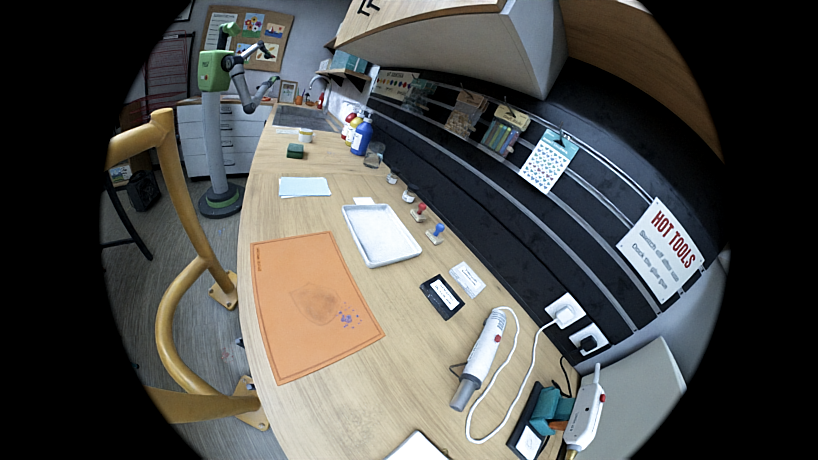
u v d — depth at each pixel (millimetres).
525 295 426
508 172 429
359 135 732
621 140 203
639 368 121
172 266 514
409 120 681
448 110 534
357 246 364
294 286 240
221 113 845
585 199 293
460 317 337
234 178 1366
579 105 254
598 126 235
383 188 637
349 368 190
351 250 359
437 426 157
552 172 325
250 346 144
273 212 331
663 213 150
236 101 899
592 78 206
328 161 631
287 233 312
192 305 497
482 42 221
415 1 193
